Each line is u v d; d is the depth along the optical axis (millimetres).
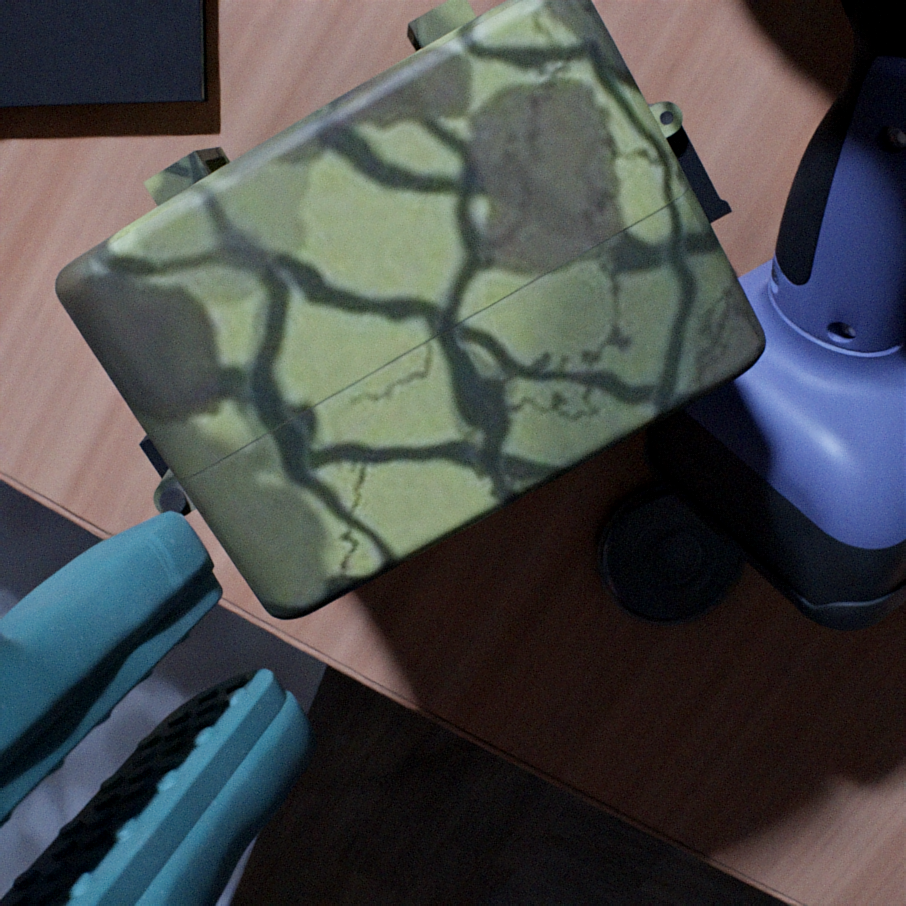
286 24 309
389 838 1277
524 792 1267
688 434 289
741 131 321
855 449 252
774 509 272
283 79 313
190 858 105
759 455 267
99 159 316
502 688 366
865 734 376
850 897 395
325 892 1295
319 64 312
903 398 260
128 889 97
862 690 372
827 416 257
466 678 364
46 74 300
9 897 104
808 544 267
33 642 100
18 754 92
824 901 395
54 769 98
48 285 325
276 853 1278
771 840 386
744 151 323
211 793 112
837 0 312
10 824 543
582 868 1299
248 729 122
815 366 263
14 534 502
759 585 359
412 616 358
